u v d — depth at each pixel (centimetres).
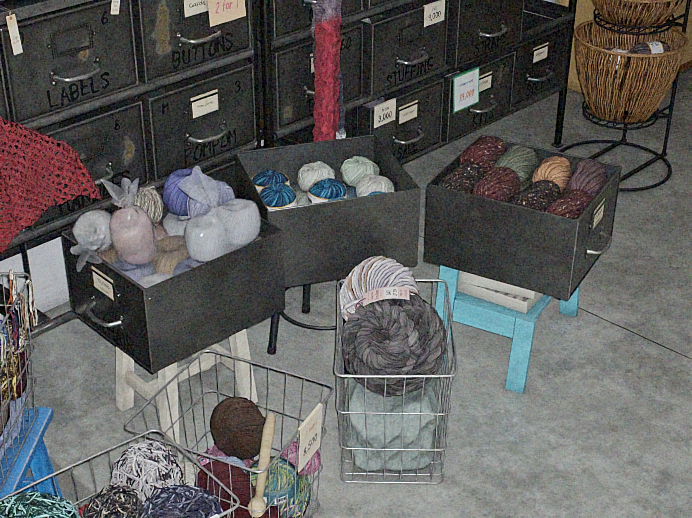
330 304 328.7
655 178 399.7
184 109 280.1
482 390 293.9
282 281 270.5
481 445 275.1
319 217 273.2
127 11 258.5
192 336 256.8
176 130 281.0
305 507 250.5
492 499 258.9
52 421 282.3
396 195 276.8
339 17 303.4
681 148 421.1
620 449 274.1
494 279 283.2
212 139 285.2
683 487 262.6
